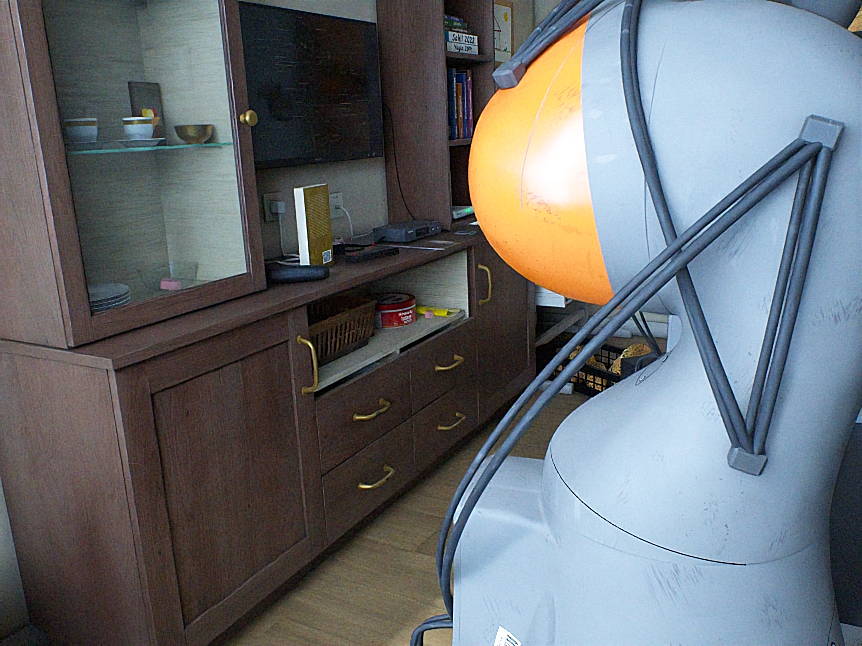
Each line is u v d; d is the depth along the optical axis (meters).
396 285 2.746
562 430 0.488
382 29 2.690
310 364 1.853
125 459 1.406
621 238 0.384
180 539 1.544
